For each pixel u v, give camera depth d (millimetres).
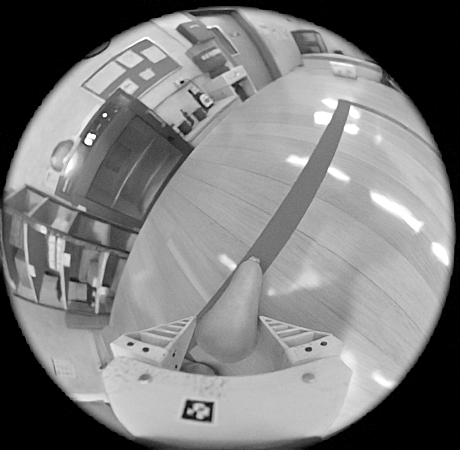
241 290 120
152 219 346
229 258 182
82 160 302
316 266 122
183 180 316
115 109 278
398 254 64
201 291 189
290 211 156
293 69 831
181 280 217
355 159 116
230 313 106
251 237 174
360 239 101
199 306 183
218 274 183
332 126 144
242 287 122
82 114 277
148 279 275
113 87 304
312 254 128
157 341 62
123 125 350
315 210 139
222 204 218
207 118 663
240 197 203
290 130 191
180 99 748
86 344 556
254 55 694
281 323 92
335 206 126
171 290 223
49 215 410
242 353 85
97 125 265
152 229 327
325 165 143
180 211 277
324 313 101
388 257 73
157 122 452
